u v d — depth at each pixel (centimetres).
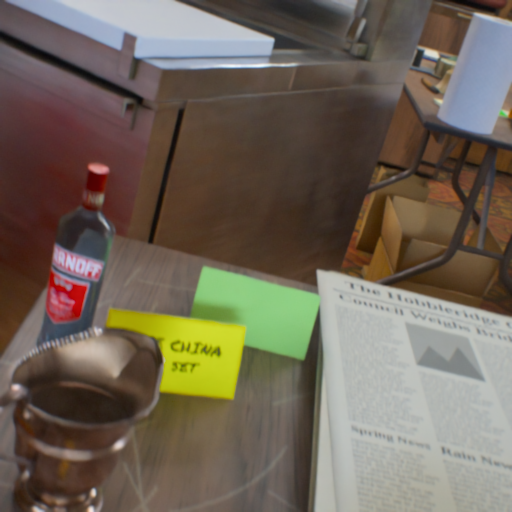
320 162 143.2
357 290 83.5
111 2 113.9
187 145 109.0
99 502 50.4
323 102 134.4
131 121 102.5
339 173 151.5
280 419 64.2
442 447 61.8
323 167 145.0
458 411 67.1
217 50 111.2
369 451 59.0
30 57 106.8
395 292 85.4
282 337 73.1
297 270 155.4
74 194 111.2
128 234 107.5
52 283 61.0
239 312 72.7
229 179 121.3
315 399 66.0
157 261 83.5
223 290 72.5
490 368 75.5
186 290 79.5
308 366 72.5
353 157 153.4
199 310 72.6
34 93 111.4
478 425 66.0
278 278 87.3
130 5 115.6
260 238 137.5
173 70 99.8
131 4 116.6
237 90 112.8
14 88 113.4
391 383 68.4
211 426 61.1
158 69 98.4
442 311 84.1
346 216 163.1
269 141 125.9
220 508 53.5
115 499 51.8
